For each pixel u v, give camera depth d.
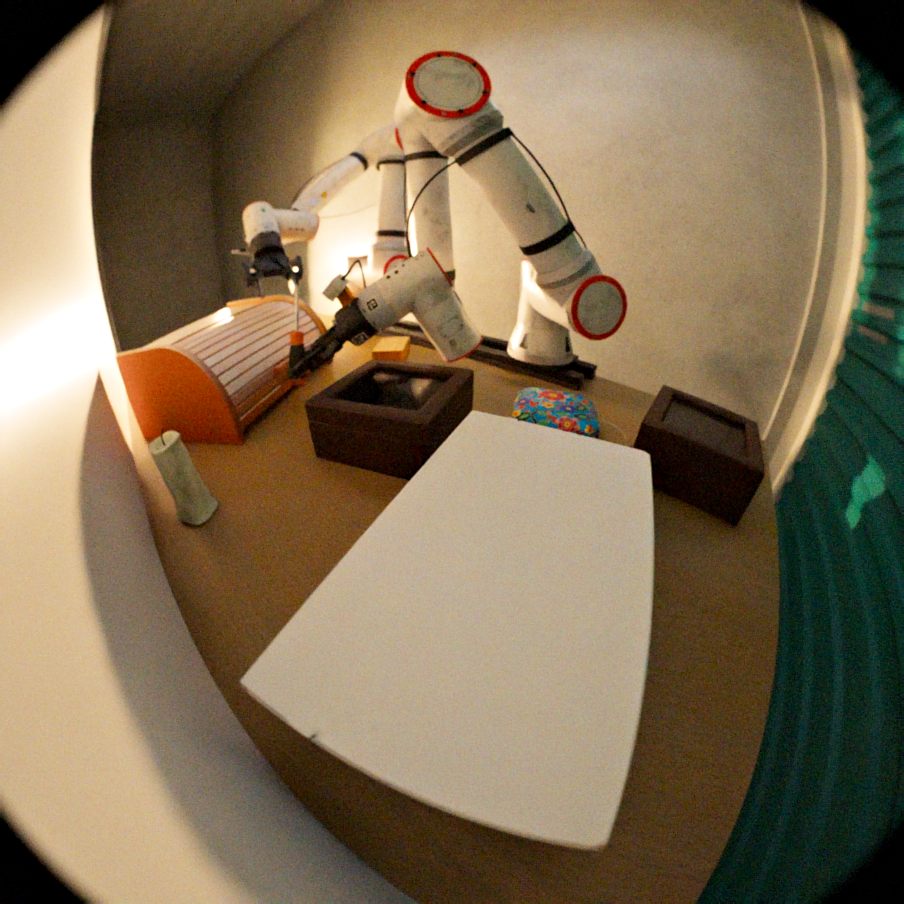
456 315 0.537
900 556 0.195
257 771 0.135
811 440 0.622
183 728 0.101
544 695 0.153
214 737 0.125
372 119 1.005
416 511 0.270
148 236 1.816
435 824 0.144
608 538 0.246
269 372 0.582
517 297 1.117
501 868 0.115
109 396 0.411
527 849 0.126
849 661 0.221
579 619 0.191
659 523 0.378
